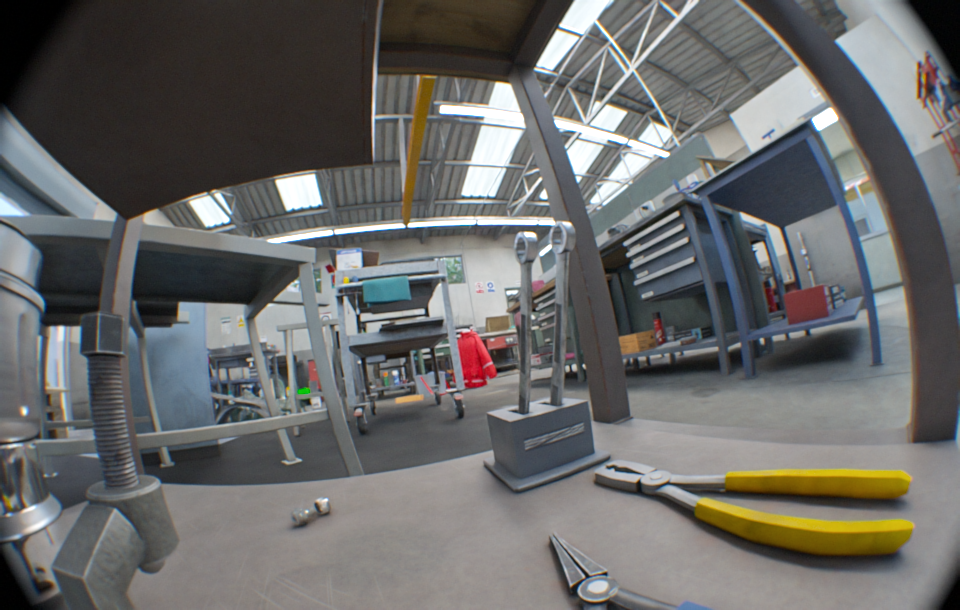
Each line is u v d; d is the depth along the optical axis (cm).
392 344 185.7
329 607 9.0
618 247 177.0
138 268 44.3
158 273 51.4
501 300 782.2
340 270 156.9
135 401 71.2
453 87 379.2
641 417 91.8
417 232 734.0
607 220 250.7
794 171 72.4
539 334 856.5
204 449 96.0
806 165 65.8
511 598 9.9
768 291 154.7
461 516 19.1
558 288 25.9
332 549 14.6
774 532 6.8
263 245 53.6
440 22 35.0
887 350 41.6
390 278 157.1
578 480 21.8
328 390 61.2
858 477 5.4
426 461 89.3
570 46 304.3
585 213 40.9
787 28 6.1
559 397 27.0
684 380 133.1
